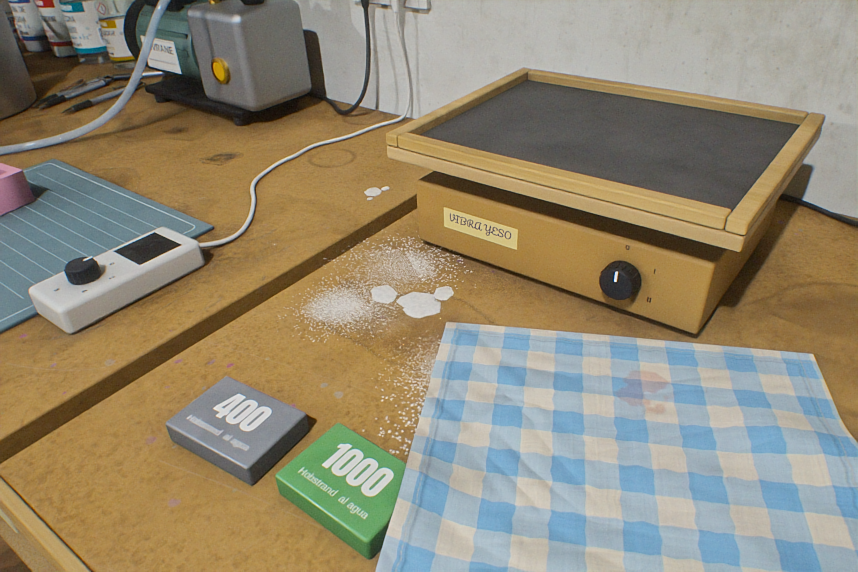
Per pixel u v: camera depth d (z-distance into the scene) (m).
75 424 0.403
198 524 0.338
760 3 0.551
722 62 0.591
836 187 0.582
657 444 0.368
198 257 0.542
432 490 0.334
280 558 0.320
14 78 0.901
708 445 0.366
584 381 0.413
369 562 0.316
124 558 0.323
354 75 0.879
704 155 0.461
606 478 0.349
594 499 0.339
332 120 0.847
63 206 0.652
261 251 0.570
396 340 0.458
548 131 0.513
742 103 0.524
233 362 0.445
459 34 0.748
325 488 0.334
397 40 0.807
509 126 0.526
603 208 0.415
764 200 0.386
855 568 0.301
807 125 0.479
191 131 0.829
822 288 0.490
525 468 0.357
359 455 0.351
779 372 0.413
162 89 0.911
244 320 0.486
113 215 0.631
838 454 0.348
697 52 0.601
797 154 0.439
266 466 0.362
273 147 0.775
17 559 1.300
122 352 0.460
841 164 0.571
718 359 0.426
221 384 0.404
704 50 0.596
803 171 0.593
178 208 0.647
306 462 0.349
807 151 0.473
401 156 0.504
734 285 0.498
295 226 0.607
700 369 0.418
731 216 0.369
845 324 0.453
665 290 0.434
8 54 0.890
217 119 0.864
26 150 0.797
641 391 0.403
